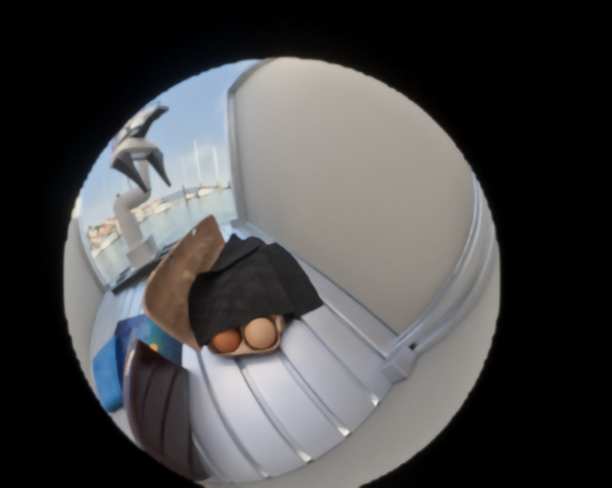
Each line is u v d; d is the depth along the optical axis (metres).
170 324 0.126
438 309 0.079
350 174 0.145
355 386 0.128
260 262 0.249
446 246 0.074
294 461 0.059
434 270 0.097
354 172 0.138
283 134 0.190
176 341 0.180
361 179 0.136
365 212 0.158
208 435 0.078
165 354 0.158
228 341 0.146
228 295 0.184
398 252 0.138
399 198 0.106
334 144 0.133
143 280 0.320
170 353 0.162
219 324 0.151
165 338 0.181
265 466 0.052
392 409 0.067
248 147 0.314
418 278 0.121
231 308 0.169
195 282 0.201
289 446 0.078
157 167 0.123
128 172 0.065
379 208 0.137
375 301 0.200
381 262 0.168
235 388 0.136
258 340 0.146
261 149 0.272
